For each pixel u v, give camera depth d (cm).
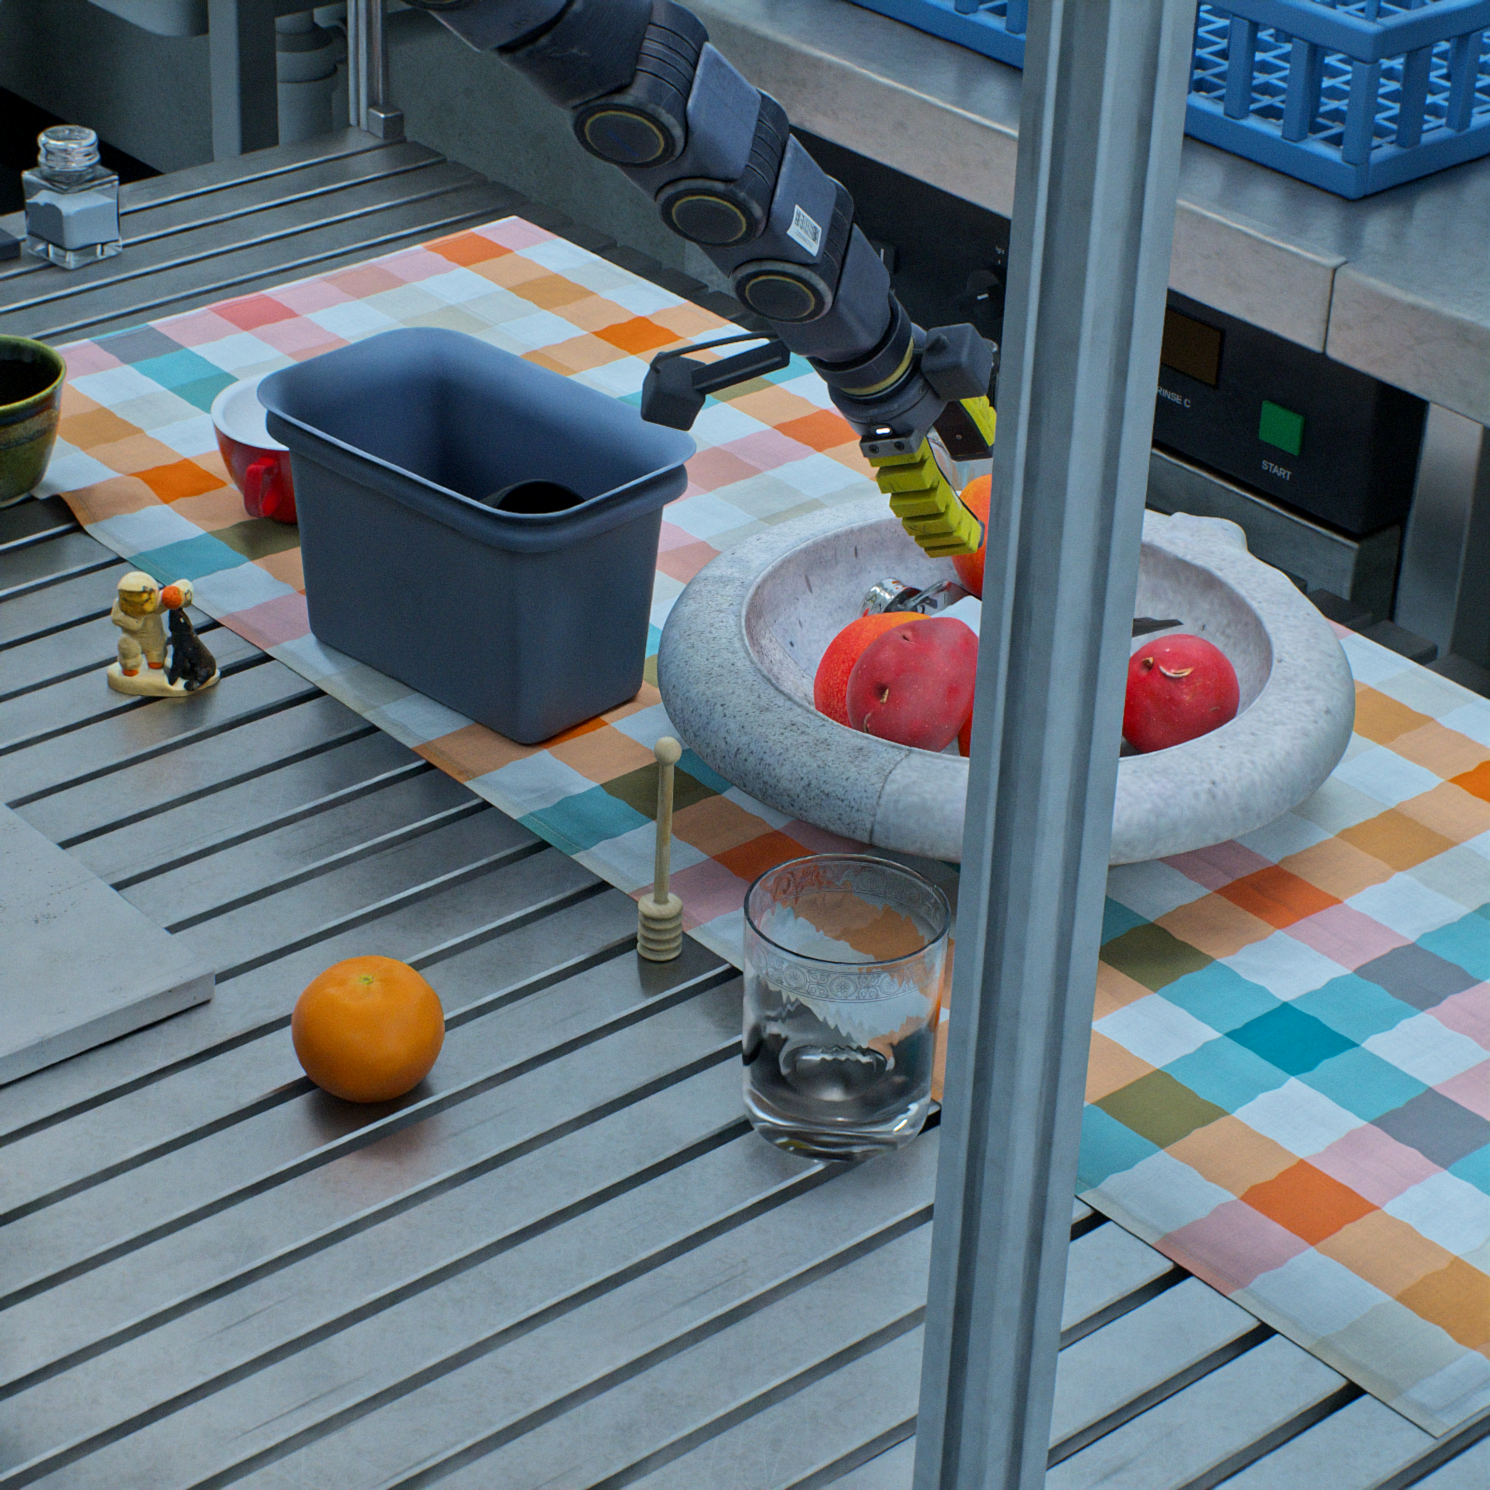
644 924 163.6
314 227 237.4
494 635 177.4
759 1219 148.4
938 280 230.8
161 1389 138.1
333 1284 143.9
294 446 180.6
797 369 220.1
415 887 169.0
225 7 277.4
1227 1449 137.4
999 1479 73.0
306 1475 134.3
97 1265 145.5
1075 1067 68.7
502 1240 147.1
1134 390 61.6
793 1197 151.3
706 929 166.7
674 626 172.9
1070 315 60.3
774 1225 148.1
